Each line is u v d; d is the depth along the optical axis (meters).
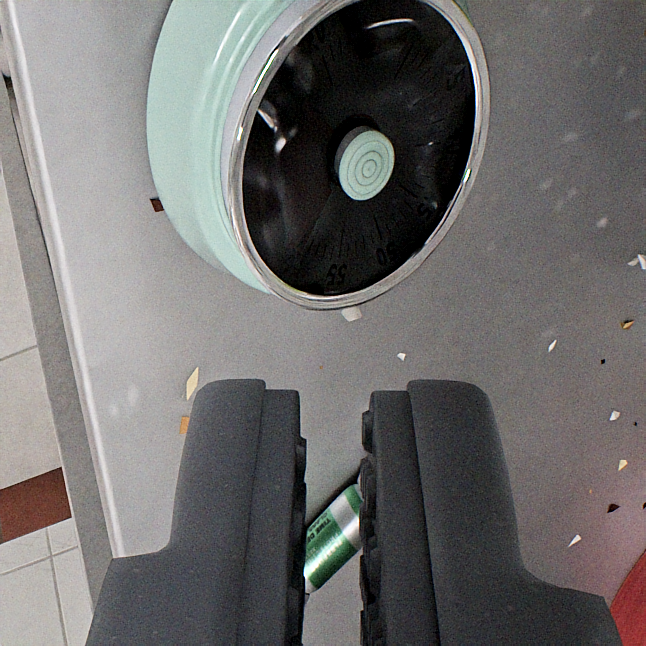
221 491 0.073
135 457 0.228
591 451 0.247
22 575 1.233
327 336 0.218
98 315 0.207
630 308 0.227
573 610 0.057
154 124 0.183
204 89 0.167
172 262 0.204
